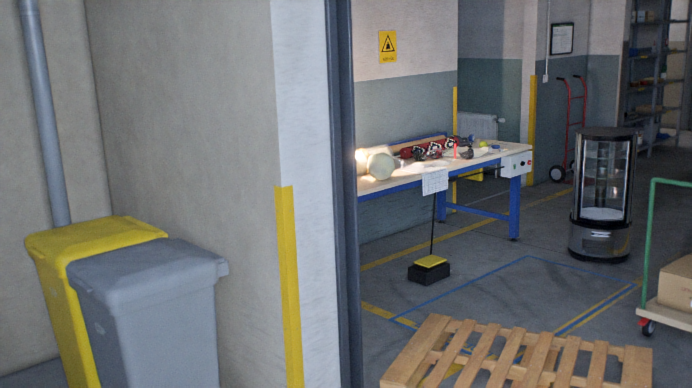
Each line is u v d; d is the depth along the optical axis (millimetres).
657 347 3572
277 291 2626
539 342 3447
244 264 2778
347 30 2529
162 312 2539
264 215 2584
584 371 3359
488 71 7397
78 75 3528
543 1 6630
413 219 5812
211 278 2647
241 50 2471
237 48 2488
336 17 2470
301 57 2414
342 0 2516
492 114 7427
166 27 2866
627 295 4244
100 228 3091
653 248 5071
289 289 2563
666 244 5148
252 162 2571
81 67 3532
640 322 3625
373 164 4127
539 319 3953
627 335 3717
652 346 3585
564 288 4389
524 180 7099
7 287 3464
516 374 3255
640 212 5996
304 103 2460
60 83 3472
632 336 3704
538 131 6984
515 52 7089
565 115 7313
